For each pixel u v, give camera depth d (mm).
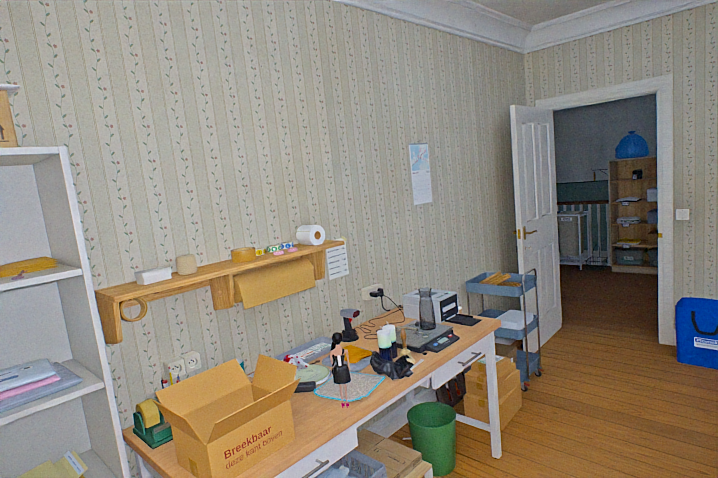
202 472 1298
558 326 4225
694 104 3317
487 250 3709
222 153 1965
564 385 3219
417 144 2976
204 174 1908
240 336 2053
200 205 1898
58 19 1516
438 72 3138
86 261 1268
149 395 1765
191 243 1874
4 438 1417
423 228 3055
